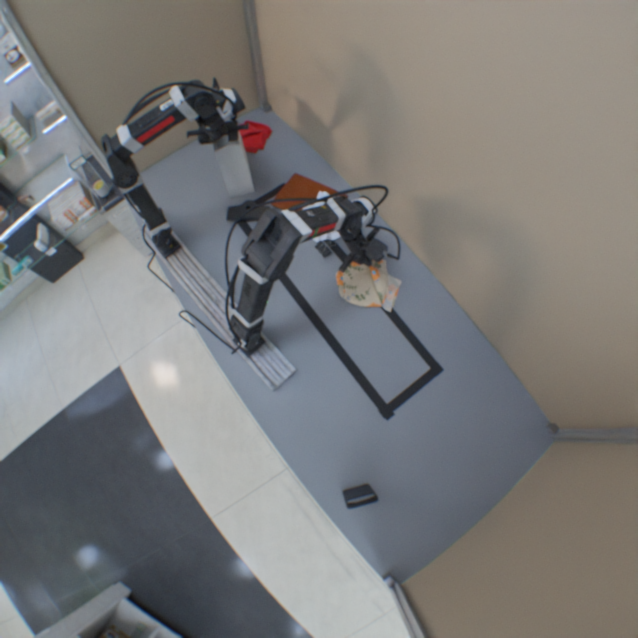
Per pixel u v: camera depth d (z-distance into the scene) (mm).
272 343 983
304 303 1023
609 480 546
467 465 878
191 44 869
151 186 1160
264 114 1282
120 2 597
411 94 650
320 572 1412
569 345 684
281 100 1166
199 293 995
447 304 1032
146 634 1131
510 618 409
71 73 680
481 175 641
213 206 1130
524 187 563
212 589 1353
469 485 859
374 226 869
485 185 649
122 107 903
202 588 1351
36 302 1824
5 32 653
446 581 655
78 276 1888
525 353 860
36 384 1655
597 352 610
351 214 746
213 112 676
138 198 774
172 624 1254
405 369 966
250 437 1630
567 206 501
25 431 1555
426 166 772
